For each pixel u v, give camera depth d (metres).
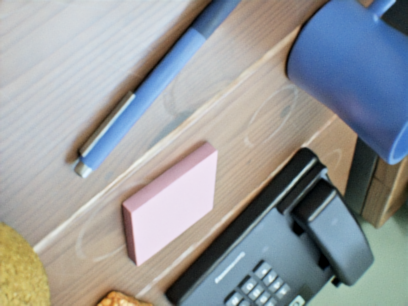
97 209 0.396
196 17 0.343
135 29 0.312
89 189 0.375
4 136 0.291
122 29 0.305
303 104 0.531
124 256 0.467
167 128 0.396
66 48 0.285
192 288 0.569
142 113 0.342
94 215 0.398
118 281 0.488
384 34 0.422
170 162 0.426
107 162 0.371
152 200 0.418
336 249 0.615
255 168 0.544
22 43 0.263
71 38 0.283
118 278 0.484
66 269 0.415
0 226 0.295
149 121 0.376
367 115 0.417
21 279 0.281
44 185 0.339
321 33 0.431
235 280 0.602
